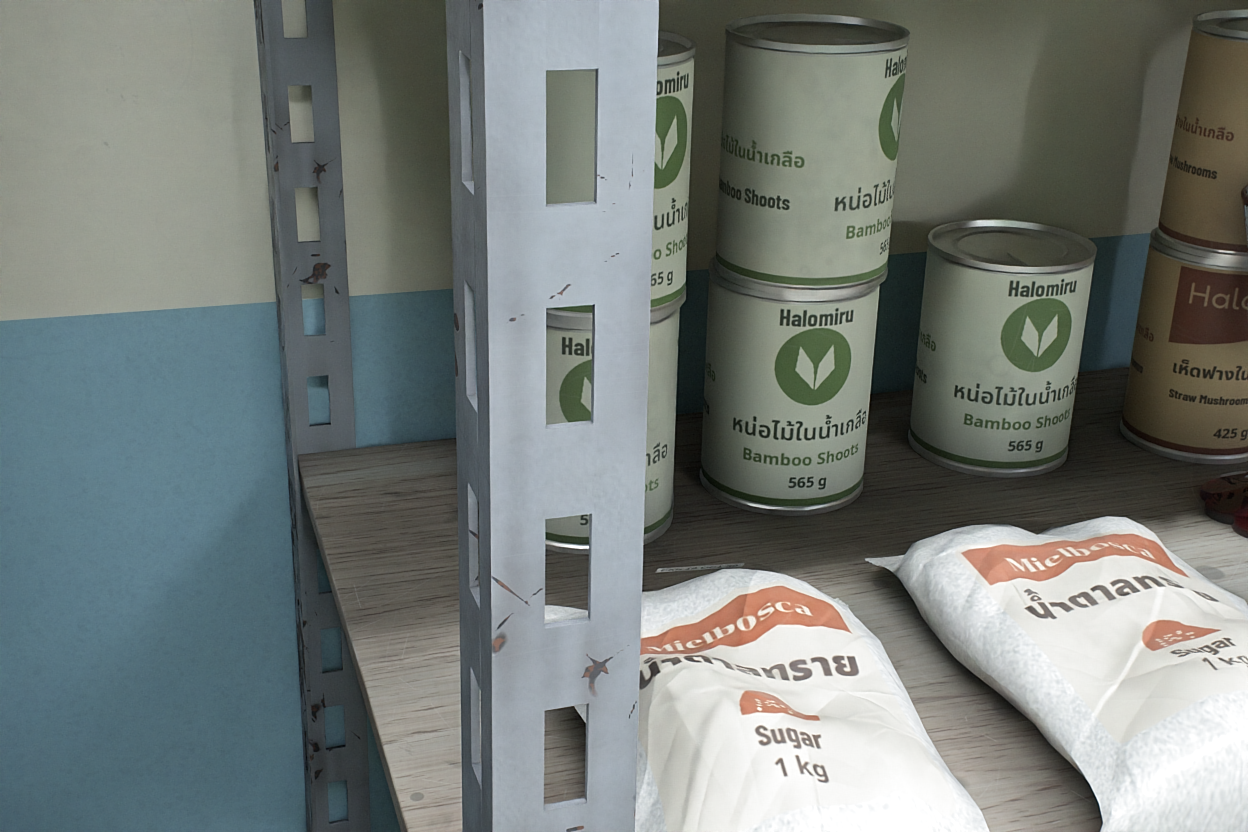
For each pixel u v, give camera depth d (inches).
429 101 32.04
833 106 28.20
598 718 15.12
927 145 35.95
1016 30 35.59
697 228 34.92
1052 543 26.74
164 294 31.82
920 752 20.86
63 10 29.41
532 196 13.00
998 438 32.88
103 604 33.83
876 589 28.66
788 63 28.02
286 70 30.50
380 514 30.87
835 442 30.96
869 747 20.52
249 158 31.36
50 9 29.34
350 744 36.42
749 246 29.60
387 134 32.02
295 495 32.30
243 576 34.59
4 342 31.23
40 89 29.77
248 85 30.85
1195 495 32.67
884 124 28.85
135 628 34.26
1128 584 25.09
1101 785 21.88
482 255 13.26
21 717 34.21
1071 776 23.73
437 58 31.78
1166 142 37.91
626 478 14.25
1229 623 23.86
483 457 14.04
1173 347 33.61
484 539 14.34
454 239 14.31
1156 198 38.41
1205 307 32.97
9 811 34.92
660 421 29.35
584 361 28.14
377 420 34.22
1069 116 36.83
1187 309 33.18
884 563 28.27
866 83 28.23
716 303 30.70
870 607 28.06
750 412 30.70
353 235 32.56
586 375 28.24
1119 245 38.59
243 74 30.75
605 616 14.73
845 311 29.94
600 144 13.02
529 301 13.33
